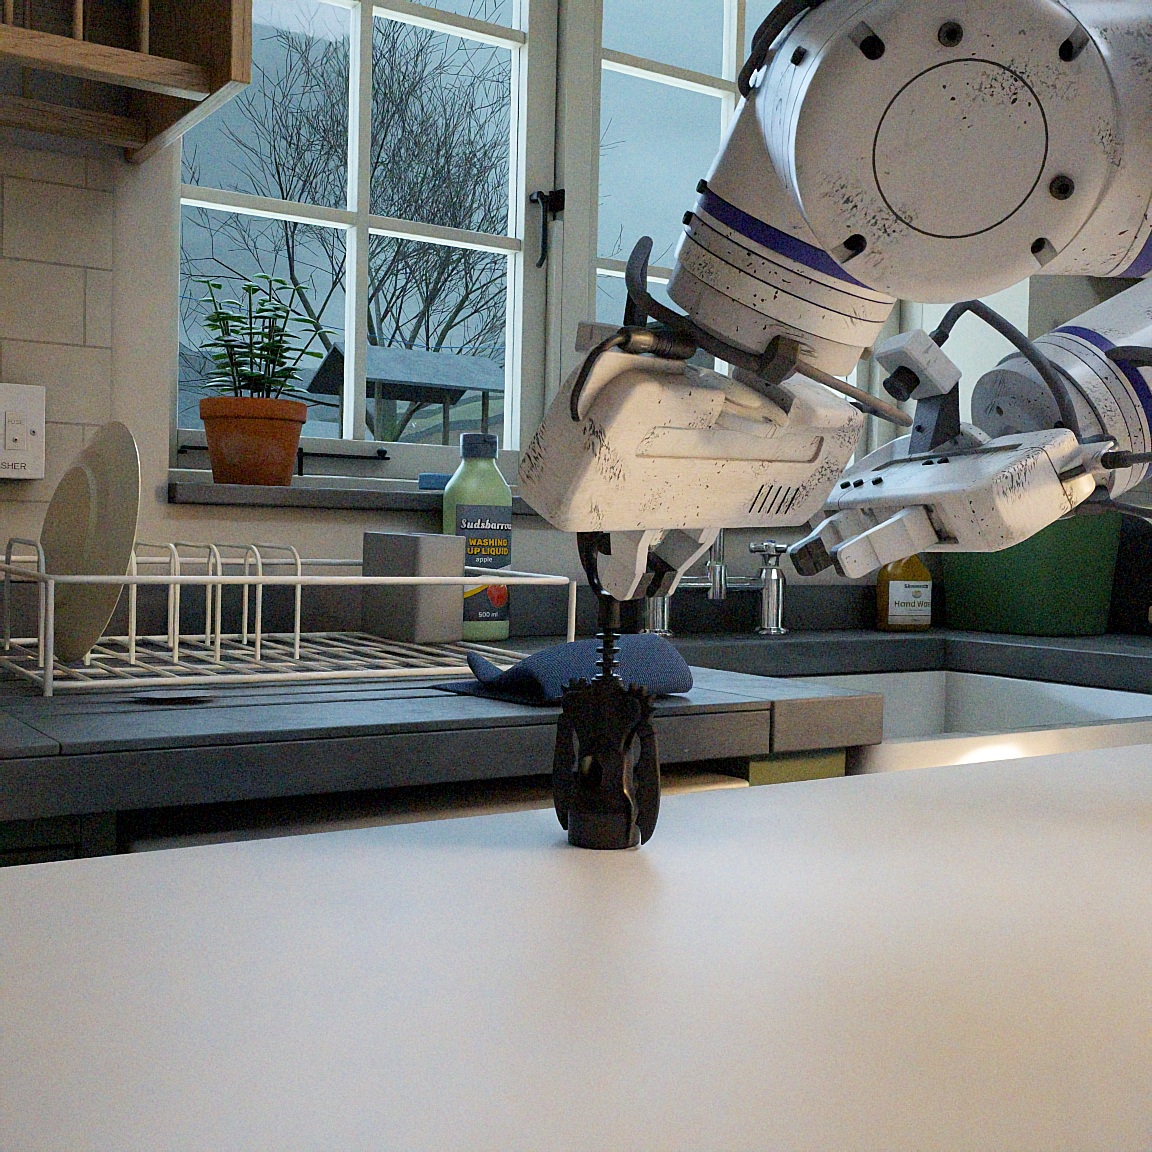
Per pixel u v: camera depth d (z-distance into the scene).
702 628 1.741
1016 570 1.826
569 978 0.492
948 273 0.441
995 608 1.859
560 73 1.941
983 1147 0.361
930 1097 0.393
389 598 1.312
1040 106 0.419
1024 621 1.821
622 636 1.016
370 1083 0.394
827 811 0.812
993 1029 0.450
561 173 1.939
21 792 0.718
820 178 0.432
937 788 0.898
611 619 0.706
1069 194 0.427
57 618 1.044
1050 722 1.604
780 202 0.569
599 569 1.675
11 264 1.284
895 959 0.524
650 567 0.693
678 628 1.720
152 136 1.266
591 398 0.578
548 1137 0.361
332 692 0.998
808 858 0.689
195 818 0.832
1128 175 0.440
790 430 0.667
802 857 0.691
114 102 1.338
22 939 0.523
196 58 1.163
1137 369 0.742
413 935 0.541
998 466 0.674
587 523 0.602
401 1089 0.390
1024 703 1.635
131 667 1.061
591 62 1.949
